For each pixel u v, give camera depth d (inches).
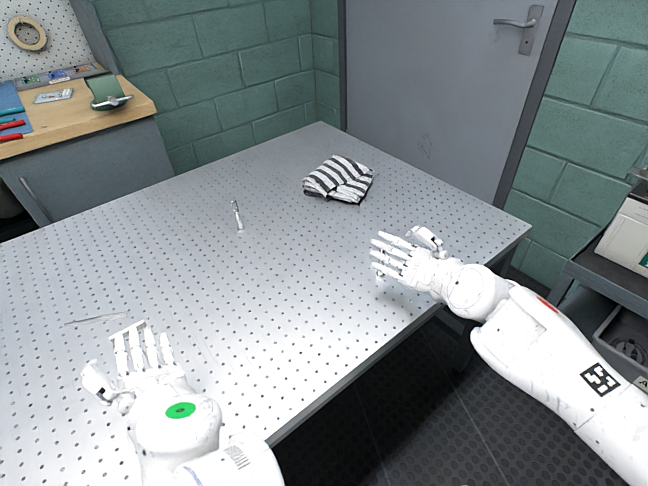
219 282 32.83
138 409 15.17
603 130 48.66
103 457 22.55
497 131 60.56
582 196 54.60
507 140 59.90
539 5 47.96
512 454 47.08
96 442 23.22
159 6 65.27
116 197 52.00
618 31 42.96
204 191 43.83
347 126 91.50
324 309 30.24
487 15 53.59
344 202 40.82
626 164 48.37
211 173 46.82
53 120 44.68
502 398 52.40
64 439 23.45
